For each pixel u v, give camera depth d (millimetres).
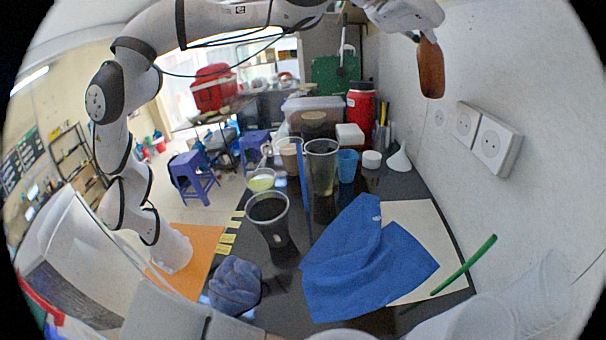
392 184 559
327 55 1327
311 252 389
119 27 1223
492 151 208
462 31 224
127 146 282
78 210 450
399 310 257
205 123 1437
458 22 221
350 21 980
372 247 345
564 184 68
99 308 327
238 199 1675
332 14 1089
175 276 471
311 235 431
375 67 1007
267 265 368
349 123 902
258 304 292
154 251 446
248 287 299
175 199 1726
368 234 400
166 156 2795
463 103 274
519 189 167
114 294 491
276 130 2562
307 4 184
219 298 272
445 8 236
